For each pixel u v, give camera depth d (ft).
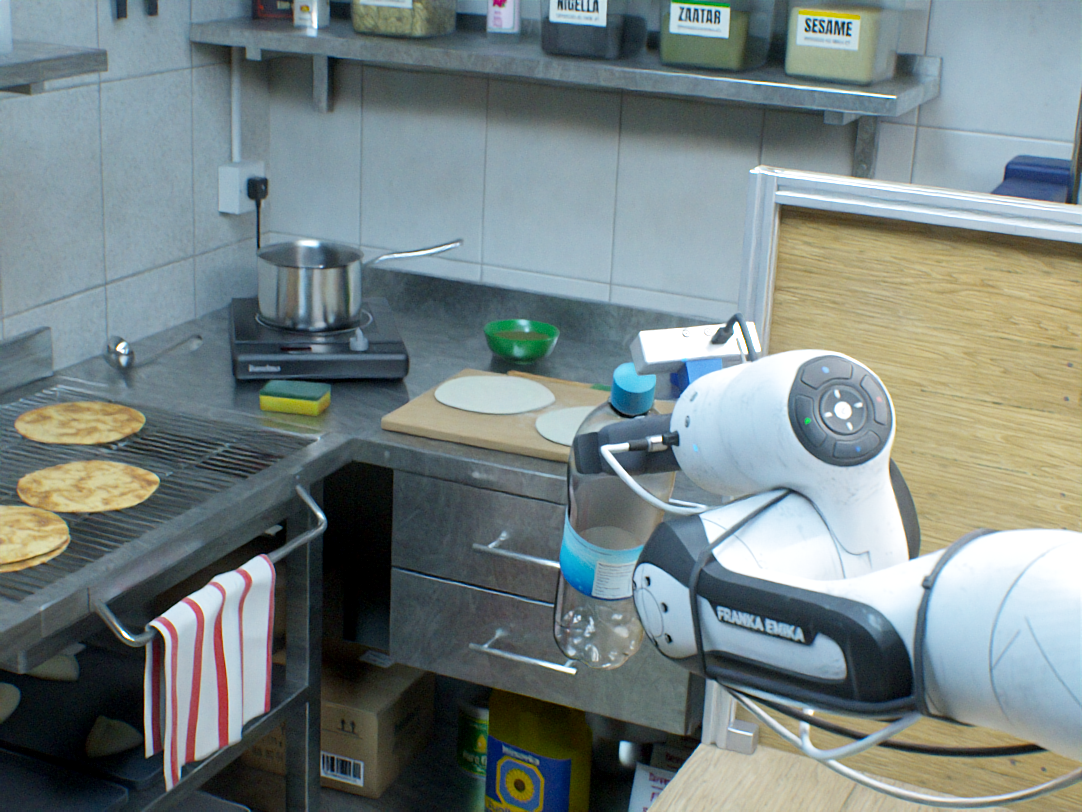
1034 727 2.831
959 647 2.944
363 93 10.374
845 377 3.515
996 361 5.884
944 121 9.016
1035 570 2.865
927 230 5.867
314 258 9.897
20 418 8.409
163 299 9.996
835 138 9.275
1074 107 8.734
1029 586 2.845
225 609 7.267
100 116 9.208
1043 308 5.772
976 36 8.840
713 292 9.789
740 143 9.498
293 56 10.505
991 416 5.941
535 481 8.094
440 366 9.590
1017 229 5.645
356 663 9.994
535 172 10.047
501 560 8.315
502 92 10.001
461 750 9.902
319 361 9.123
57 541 6.962
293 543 7.736
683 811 6.176
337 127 10.508
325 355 9.131
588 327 10.093
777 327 6.182
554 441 8.321
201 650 7.114
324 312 9.438
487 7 9.374
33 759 7.748
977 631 2.910
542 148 9.989
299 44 9.401
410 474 8.402
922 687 2.984
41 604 6.496
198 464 7.996
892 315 5.994
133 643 6.756
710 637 3.457
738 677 3.366
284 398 8.691
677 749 9.125
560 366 9.696
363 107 10.399
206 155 10.142
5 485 7.638
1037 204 5.659
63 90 8.905
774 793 6.322
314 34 9.407
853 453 3.478
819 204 5.900
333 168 10.594
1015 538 3.006
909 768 6.412
